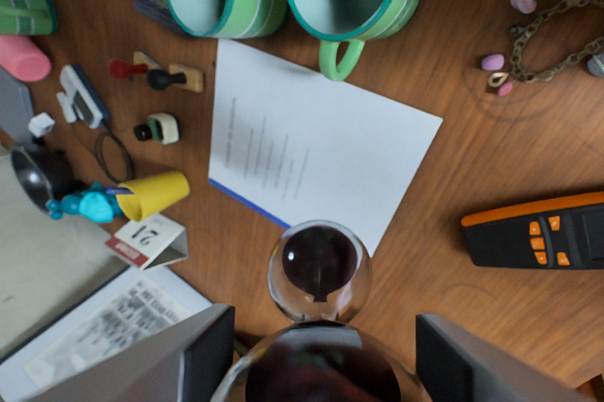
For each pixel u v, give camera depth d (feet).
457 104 0.953
